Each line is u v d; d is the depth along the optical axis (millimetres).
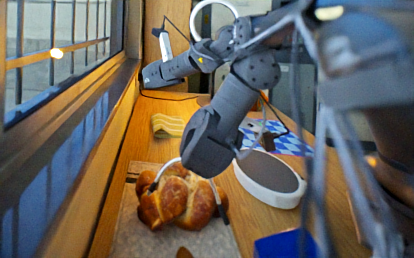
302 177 460
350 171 116
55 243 235
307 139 662
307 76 1774
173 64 499
